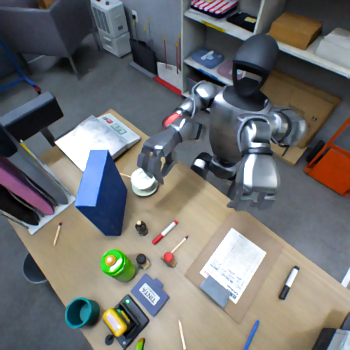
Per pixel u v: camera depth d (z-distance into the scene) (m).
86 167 0.673
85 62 2.837
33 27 2.169
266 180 0.444
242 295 0.735
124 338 0.620
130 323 0.636
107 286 0.766
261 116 0.475
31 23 2.140
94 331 0.701
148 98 2.446
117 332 0.554
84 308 0.730
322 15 1.368
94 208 0.619
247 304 0.722
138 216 0.894
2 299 1.474
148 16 2.408
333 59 1.261
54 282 0.778
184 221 0.877
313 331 0.683
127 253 0.821
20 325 1.395
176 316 0.714
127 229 0.868
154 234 0.854
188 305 0.729
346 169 1.620
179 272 0.782
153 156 0.564
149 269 0.790
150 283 0.752
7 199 0.719
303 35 1.292
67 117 2.335
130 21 2.669
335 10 1.312
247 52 0.582
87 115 2.340
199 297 0.740
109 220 0.722
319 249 1.570
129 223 0.880
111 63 2.807
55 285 0.773
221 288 0.742
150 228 0.867
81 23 2.484
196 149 2.062
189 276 0.770
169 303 0.734
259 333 0.684
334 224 1.658
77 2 2.367
